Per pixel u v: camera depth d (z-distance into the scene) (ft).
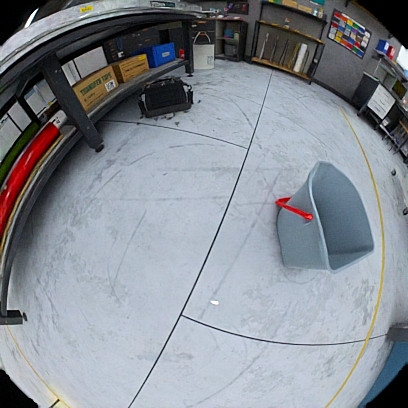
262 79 4.298
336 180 1.318
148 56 2.648
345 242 1.295
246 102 3.205
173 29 4.344
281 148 2.466
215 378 1.014
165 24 2.403
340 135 2.922
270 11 2.456
